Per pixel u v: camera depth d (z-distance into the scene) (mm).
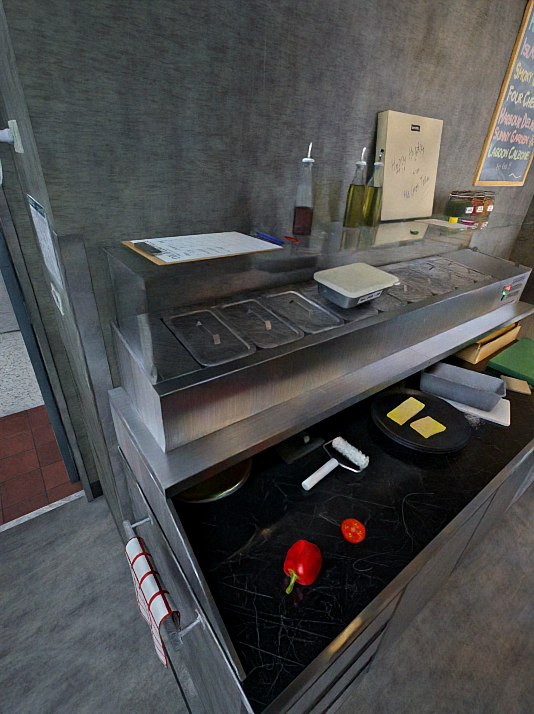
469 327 1544
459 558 1411
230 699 740
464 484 1036
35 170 802
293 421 935
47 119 698
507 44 1455
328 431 1209
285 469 1053
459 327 1538
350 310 1153
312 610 728
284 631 693
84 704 1208
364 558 828
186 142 871
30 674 1269
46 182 739
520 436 1236
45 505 1863
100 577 1565
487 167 1745
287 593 754
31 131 706
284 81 954
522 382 1537
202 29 791
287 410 975
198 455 814
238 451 831
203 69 826
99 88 726
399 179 1294
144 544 904
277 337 961
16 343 3347
